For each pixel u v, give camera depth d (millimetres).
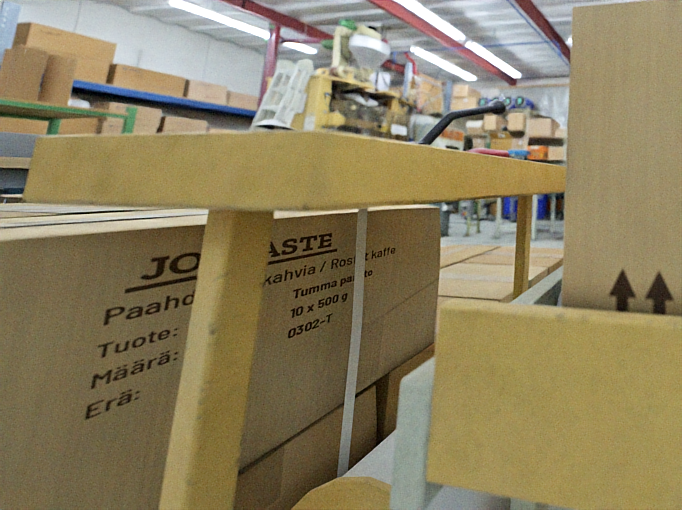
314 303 364
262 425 319
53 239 212
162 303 256
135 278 244
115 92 4065
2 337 196
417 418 176
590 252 190
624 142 193
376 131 4740
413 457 173
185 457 184
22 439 202
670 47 196
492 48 5672
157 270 255
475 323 177
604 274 187
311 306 361
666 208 184
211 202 167
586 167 196
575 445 160
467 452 169
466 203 3756
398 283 476
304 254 355
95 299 227
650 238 184
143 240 248
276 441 331
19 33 3566
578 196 195
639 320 164
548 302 337
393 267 467
